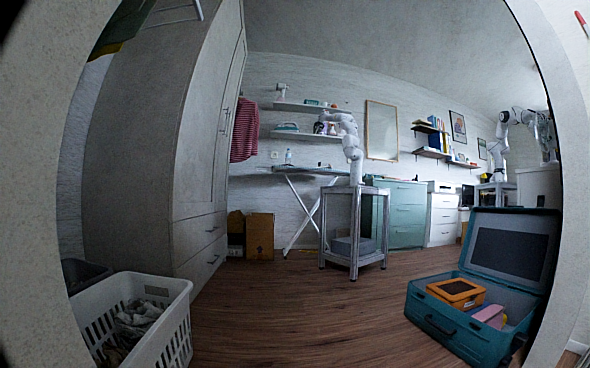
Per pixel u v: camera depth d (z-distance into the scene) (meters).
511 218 0.758
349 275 1.455
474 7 1.042
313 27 1.729
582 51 0.203
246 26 1.608
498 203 1.261
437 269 1.506
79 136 0.421
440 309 0.631
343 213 2.400
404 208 2.134
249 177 2.110
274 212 2.185
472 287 0.726
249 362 0.508
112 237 0.535
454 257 1.820
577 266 0.247
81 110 0.395
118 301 0.384
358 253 1.337
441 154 2.552
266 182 2.162
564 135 0.297
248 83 2.084
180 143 0.661
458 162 2.718
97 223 0.506
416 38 1.741
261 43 1.940
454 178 2.928
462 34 1.468
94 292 0.284
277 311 0.887
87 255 0.474
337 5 1.401
